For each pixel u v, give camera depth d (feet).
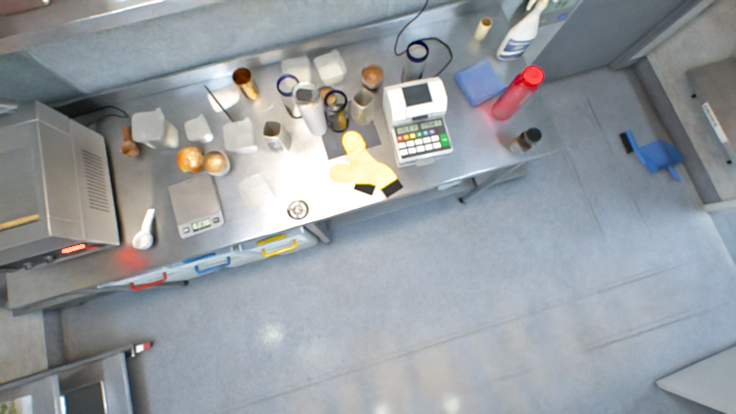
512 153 3.445
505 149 3.453
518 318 5.967
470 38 3.712
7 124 2.631
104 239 2.986
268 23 3.164
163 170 3.373
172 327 5.882
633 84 6.921
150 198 3.314
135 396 5.655
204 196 3.256
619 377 5.786
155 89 3.471
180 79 3.438
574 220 6.334
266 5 2.966
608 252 6.218
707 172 6.197
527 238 6.257
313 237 5.209
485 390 5.724
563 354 5.852
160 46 3.056
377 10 3.410
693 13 5.529
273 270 6.095
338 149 3.432
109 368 5.133
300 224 3.283
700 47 5.750
